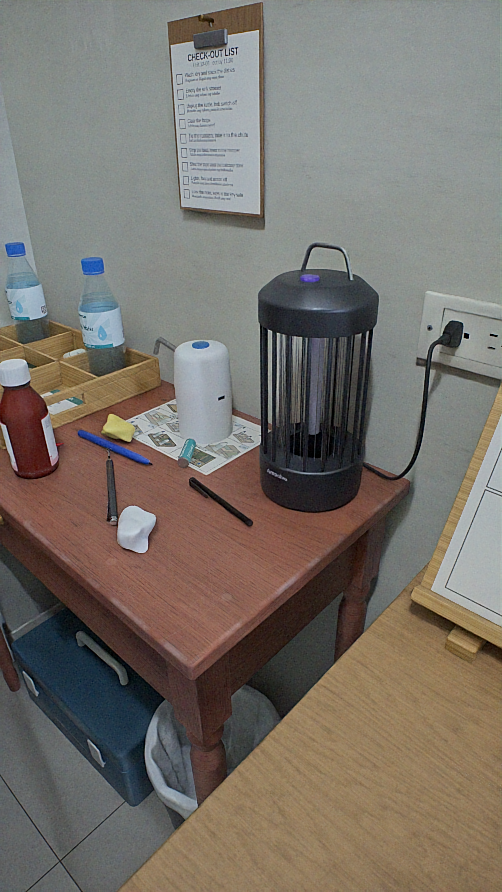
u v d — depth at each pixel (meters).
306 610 0.620
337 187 0.568
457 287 0.523
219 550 0.531
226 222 0.691
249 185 0.630
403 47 0.469
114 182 0.811
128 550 0.532
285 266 0.655
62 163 0.882
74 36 0.746
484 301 0.509
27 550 0.678
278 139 0.593
